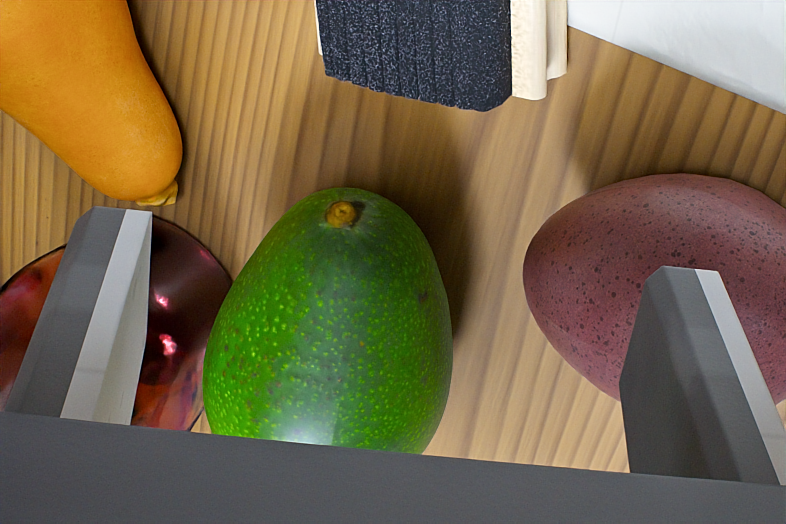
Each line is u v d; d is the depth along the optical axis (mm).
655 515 128
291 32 430
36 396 150
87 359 157
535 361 450
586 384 445
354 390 408
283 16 429
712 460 157
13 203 534
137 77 444
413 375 415
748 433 160
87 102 433
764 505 131
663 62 376
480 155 420
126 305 170
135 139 447
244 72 447
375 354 406
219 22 442
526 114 406
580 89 393
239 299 419
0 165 526
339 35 382
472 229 436
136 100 444
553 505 128
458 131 420
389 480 128
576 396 450
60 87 426
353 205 406
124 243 181
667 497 130
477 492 128
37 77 421
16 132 513
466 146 421
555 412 457
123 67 437
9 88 423
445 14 363
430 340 418
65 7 411
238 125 460
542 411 460
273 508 123
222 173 474
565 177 410
